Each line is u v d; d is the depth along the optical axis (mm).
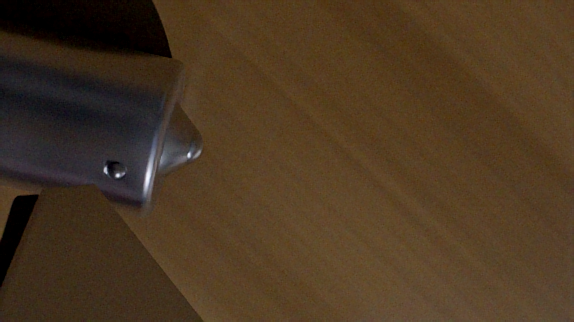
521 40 110
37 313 63
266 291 128
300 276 127
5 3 119
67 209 77
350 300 127
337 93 116
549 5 108
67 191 80
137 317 62
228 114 120
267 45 116
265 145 121
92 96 106
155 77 108
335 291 127
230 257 127
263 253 126
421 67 113
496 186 117
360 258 124
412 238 122
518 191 117
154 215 127
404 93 115
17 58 106
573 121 113
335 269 125
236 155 122
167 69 109
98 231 73
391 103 116
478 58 112
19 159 107
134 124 105
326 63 115
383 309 126
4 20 111
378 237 123
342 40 114
